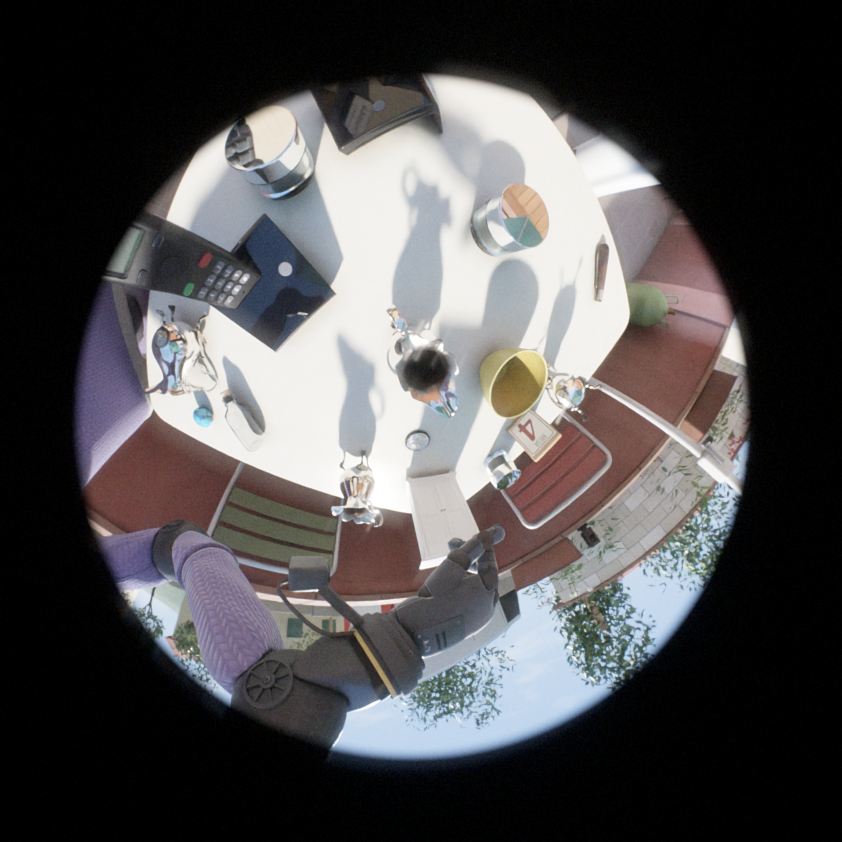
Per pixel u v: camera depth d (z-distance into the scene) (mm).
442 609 94
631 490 1681
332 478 344
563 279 204
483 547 134
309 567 84
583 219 144
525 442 319
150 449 350
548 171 106
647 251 655
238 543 379
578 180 106
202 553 109
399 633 78
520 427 335
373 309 199
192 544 112
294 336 195
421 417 302
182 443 480
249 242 89
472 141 90
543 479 651
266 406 235
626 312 248
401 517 1116
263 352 194
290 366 214
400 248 165
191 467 465
